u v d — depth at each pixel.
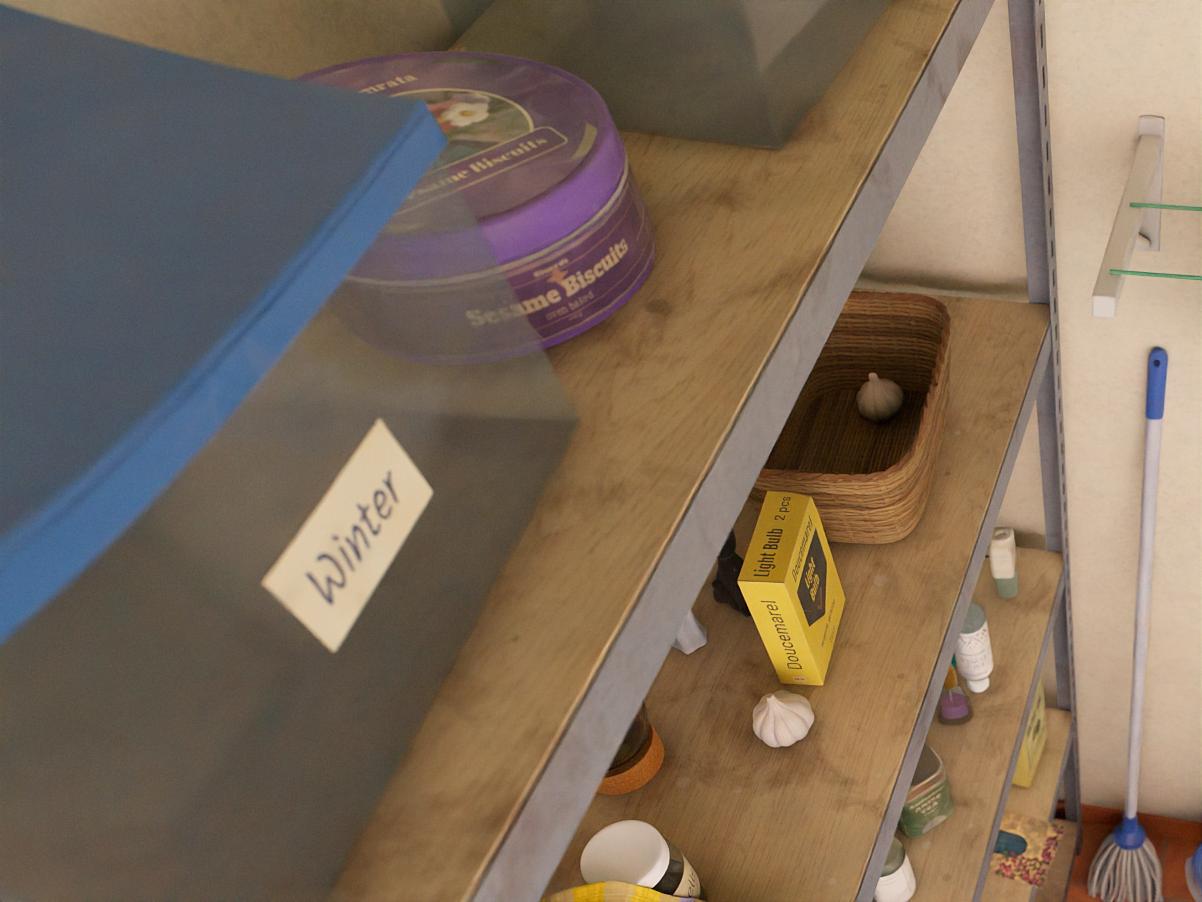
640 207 0.662
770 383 0.626
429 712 0.488
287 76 0.749
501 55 0.671
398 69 0.661
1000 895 1.902
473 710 0.488
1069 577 1.788
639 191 0.670
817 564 1.020
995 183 1.331
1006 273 1.429
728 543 1.036
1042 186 1.256
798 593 0.968
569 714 0.485
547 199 0.586
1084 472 1.684
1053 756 2.061
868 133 0.754
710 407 0.598
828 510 1.093
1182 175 1.275
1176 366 1.491
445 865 0.443
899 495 1.079
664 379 0.614
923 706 1.037
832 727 1.024
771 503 0.986
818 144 0.749
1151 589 1.874
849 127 0.760
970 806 1.487
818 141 0.751
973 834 1.462
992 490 1.197
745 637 1.092
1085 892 2.500
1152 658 2.033
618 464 0.575
